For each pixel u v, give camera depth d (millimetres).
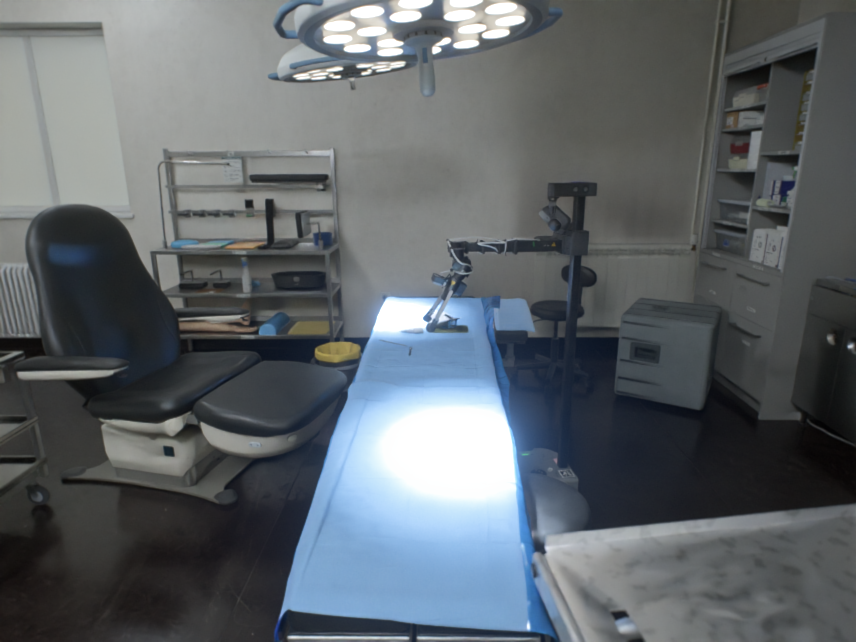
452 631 1097
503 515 1317
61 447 3002
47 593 1966
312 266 4441
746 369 3442
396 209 4312
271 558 2138
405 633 1111
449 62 4023
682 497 2522
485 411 1767
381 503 1363
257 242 4253
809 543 836
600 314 4395
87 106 4313
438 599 1095
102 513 2423
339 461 1507
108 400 2373
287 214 4331
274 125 4154
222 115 4138
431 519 1309
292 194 4289
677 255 4271
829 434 3108
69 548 2199
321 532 1271
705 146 4161
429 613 1073
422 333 2466
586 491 2572
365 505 1357
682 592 741
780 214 3466
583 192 2071
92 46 4196
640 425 3230
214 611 1882
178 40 4003
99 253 2604
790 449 2948
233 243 4323
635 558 805
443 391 1896
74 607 1902
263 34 3986
